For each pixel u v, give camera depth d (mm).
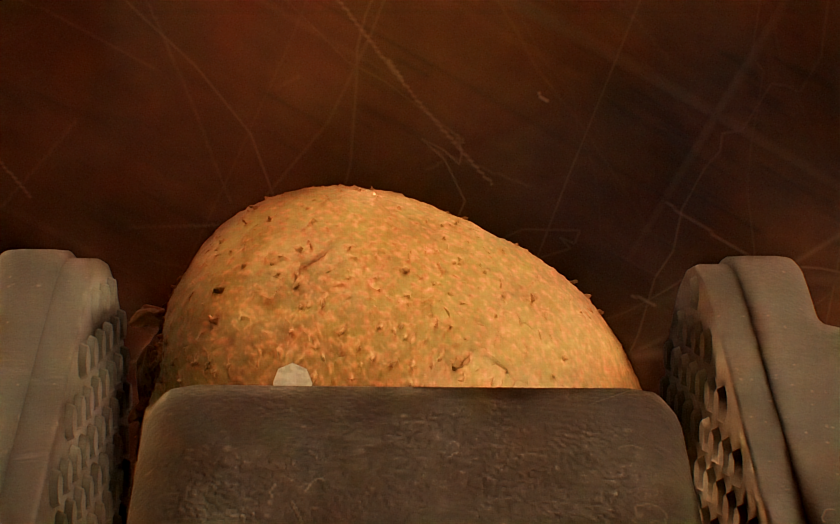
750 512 143
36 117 189
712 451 157
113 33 184
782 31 184
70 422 149
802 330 157
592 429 98
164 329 175
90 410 158
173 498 92
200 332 167
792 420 146
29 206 194
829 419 146
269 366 162
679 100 187
